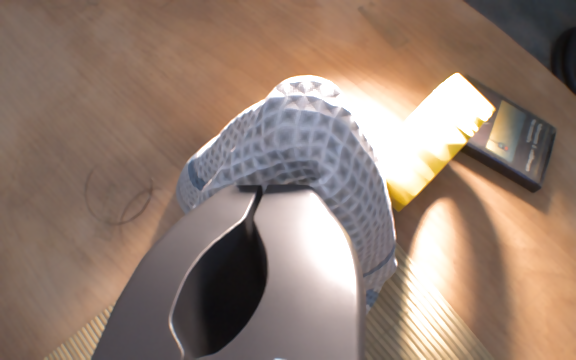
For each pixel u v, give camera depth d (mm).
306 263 111
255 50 403
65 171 364
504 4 1433
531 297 343
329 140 155
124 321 99
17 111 380
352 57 404
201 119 381
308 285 104
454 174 373
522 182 366
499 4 1431
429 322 332
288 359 88
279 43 406
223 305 134
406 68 403
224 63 398
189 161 300
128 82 391
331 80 396
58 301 331
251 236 141
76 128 376
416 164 277
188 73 395
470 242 356
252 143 165
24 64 396
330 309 98
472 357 324
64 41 405
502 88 402
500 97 381
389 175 293
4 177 360
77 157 368
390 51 408
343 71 399
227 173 175
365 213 172
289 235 123
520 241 358
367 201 171
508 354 329
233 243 131
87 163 367
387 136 382
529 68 411
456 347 327
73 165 366
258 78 395
